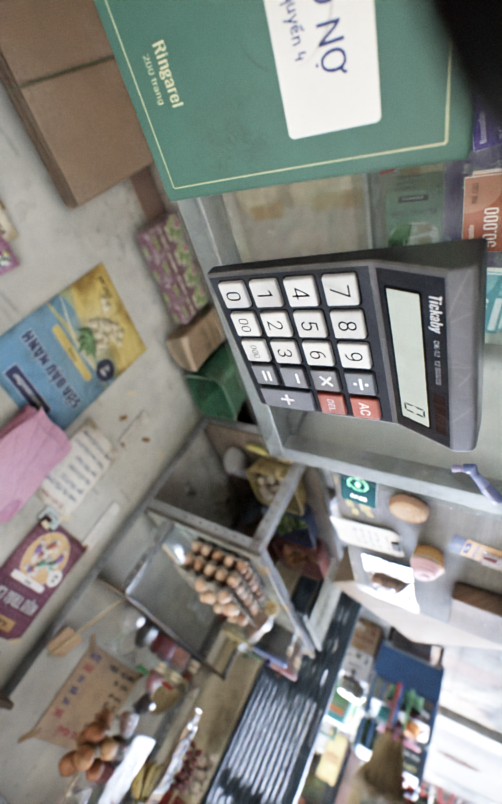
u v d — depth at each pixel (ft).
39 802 4.683
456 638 5.383
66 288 4.022
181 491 6.117
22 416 3.735
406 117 0.656
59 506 4.348
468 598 2.651
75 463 4.435
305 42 0.651
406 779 9.984
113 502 5.003
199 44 0.729
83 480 4.562
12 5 2.981
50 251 3.830
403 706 11.052
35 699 4.446
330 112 0.705
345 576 6.006
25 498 3.838
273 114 0.753
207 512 6.796
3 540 3.875
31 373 3.862
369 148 0.715
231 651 7.869
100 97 3.753
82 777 5.241
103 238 4.298
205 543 4.974
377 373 1.049
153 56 0.784
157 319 5.155
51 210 3.772
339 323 0.980
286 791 6.260
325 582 6.073
